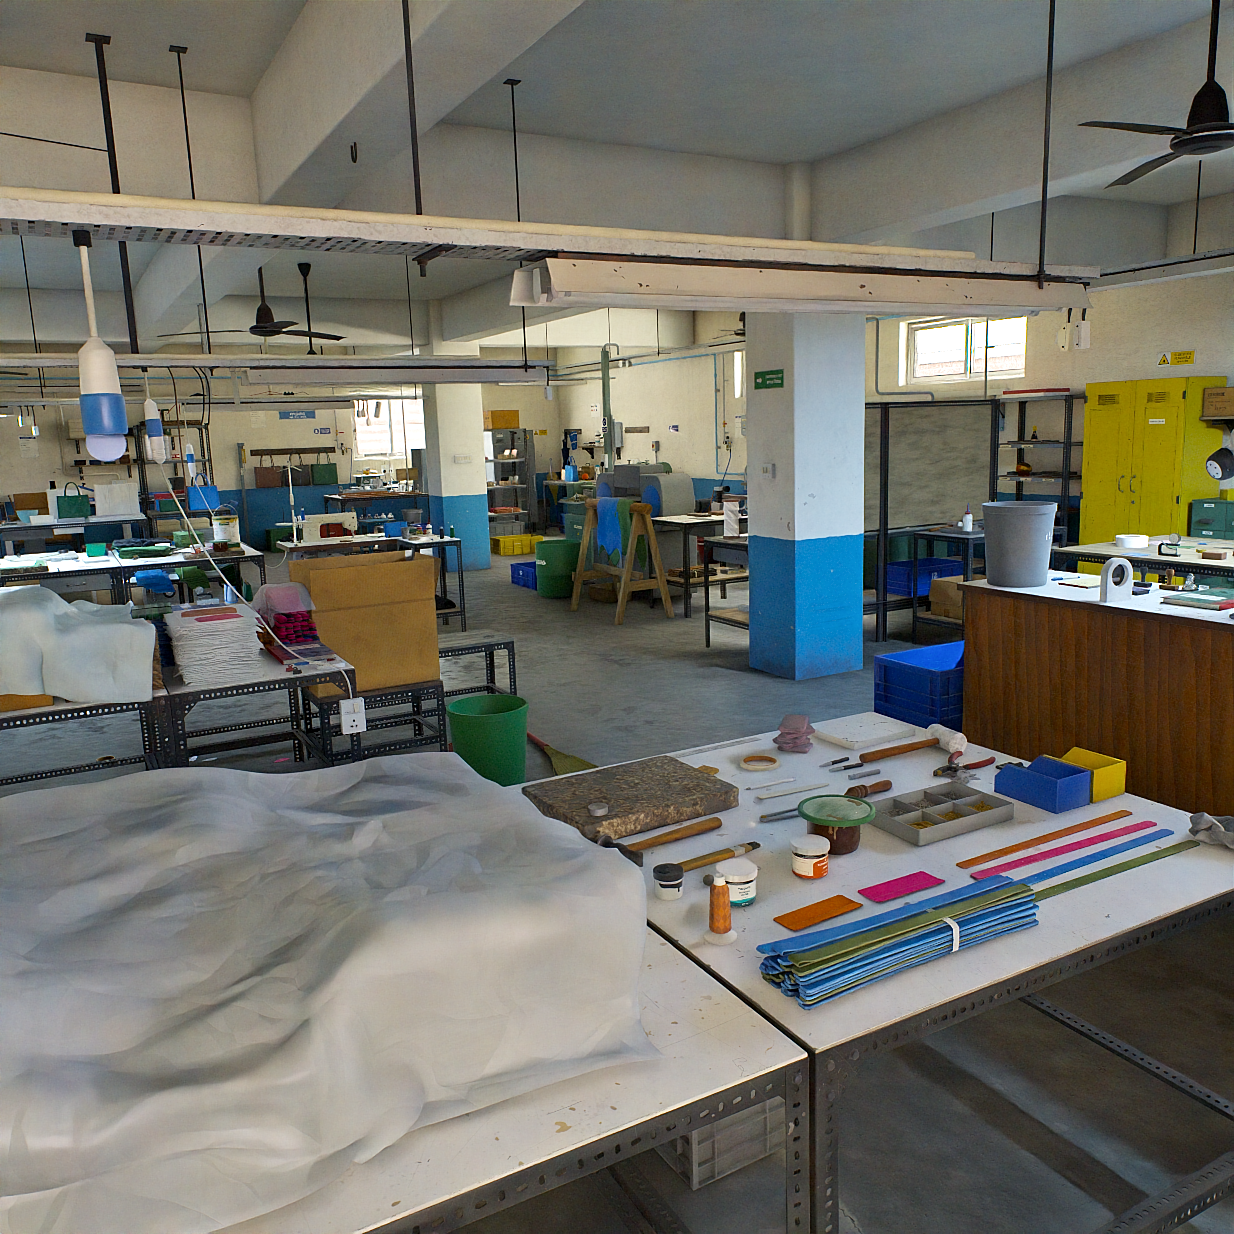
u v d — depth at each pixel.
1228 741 3.376
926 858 2.006
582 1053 1.396
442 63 2.895
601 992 1.421
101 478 13.995
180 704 3.767
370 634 4.940
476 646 5.702
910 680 4.576
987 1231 2.080
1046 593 3.953
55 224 1.369
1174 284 7.732
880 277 1.998
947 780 2.430
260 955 1.369
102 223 1.374
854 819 1.991
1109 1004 2.855
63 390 11.660
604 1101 1.318
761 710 5.863
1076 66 4.492
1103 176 4.593
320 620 4.814
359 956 1.259
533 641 7.991
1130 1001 2.866
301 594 4.941
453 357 4.521
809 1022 1.474
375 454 13.542
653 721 5.718
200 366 4.053
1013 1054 2.646
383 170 4.878
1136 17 3.980
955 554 9.891
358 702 4.049
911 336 10.217
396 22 2.819
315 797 2.008
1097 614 3.745
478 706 4.724
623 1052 1.392
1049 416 8.804
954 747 2.606
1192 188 7.129
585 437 16.323
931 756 2.605
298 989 1.290
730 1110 1.352
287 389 14.973
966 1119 2.409
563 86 4.522
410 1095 1.255
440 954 1.288
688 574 8.905
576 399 16.446
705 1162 2.217
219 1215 1.126
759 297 1.839
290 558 14.054
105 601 9.104
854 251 2.001
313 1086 1.183
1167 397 7.381
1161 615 3.497
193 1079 1.177
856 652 6.713
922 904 1.697
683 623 8.507
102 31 3.770
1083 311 2.369
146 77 4.253
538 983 1.375
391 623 4.984
